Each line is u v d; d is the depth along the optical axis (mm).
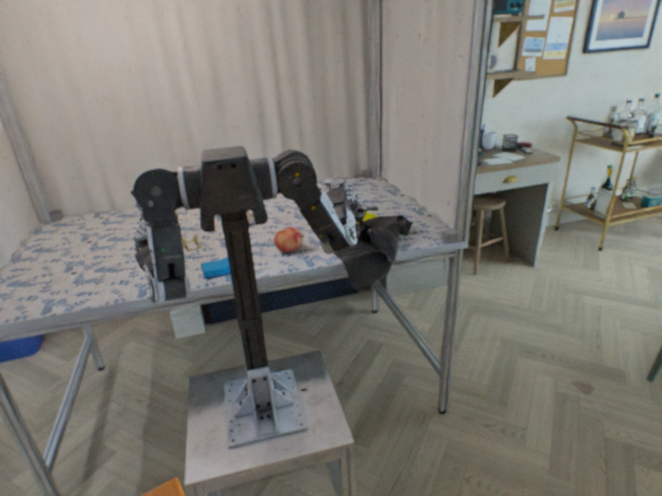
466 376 2051
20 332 1224
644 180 3631
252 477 1155
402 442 1742
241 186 966
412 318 2481
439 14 1456
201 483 1116
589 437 1719
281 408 1299
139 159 1903
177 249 979
